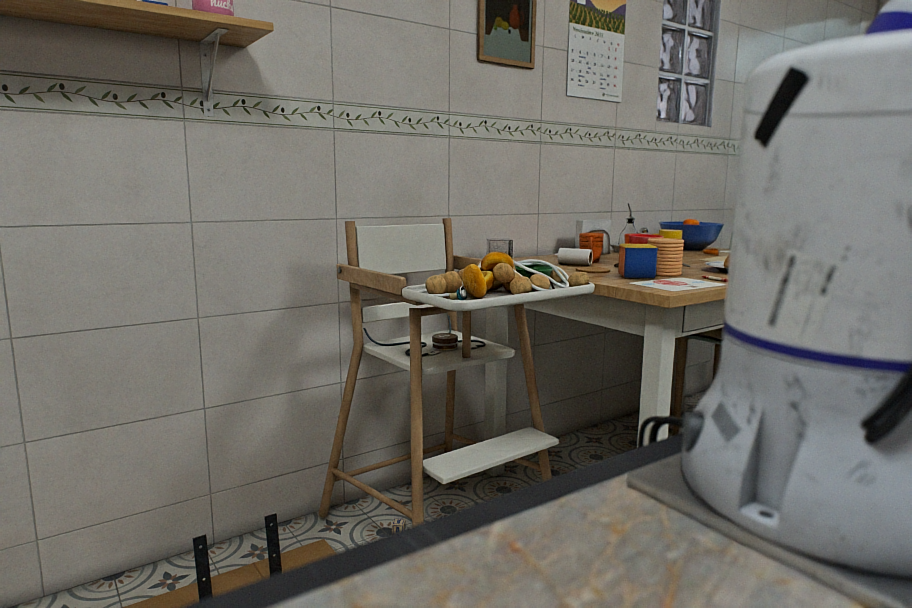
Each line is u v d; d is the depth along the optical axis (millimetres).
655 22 2459
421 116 1906
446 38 1916
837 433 344
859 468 336
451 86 1953
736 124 2890
